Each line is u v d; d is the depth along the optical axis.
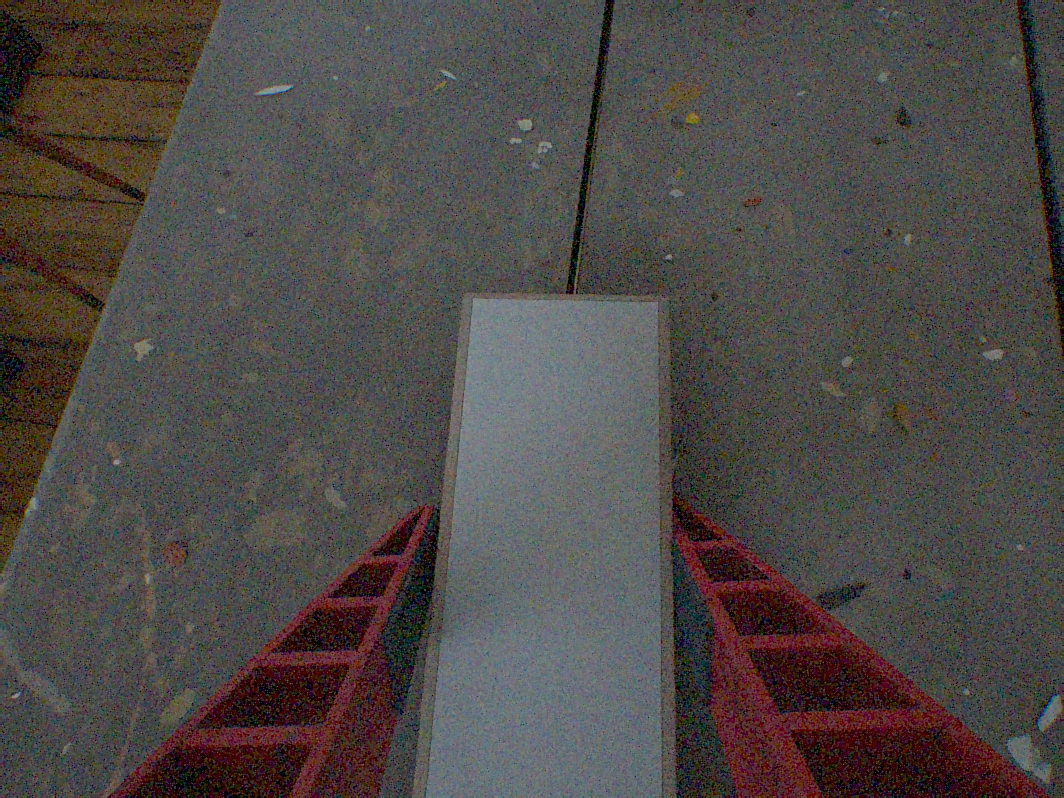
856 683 0.076
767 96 0.169
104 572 0.144
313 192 0.173
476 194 0.168
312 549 0.141
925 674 0.122
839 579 0.129
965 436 0.136
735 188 0.161
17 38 1.220
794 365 0.145
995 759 0.058
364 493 0.144
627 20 0.182
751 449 0.140
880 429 0.138
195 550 0.144
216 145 0.181
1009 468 0.133
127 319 0.165
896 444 0.137
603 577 0.107
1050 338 0.141
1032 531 0.129
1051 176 0.155
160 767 0.065
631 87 0.174
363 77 0.184
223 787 0.070
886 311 0.147
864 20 0.174
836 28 0.174
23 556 0.147
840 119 0.165
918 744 0.064
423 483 0.144
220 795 0.070
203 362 0.159
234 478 0.148
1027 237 0.150
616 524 0.110
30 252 0.904
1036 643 0.122
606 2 0.186
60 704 0.136
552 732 0.100
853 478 0.136
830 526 0.133
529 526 0.111
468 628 0.106
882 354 0.144
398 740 0.127
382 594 0.109
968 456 0.135
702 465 0.139
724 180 0.162
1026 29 0.171
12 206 1.154
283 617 0.137
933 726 0.063
